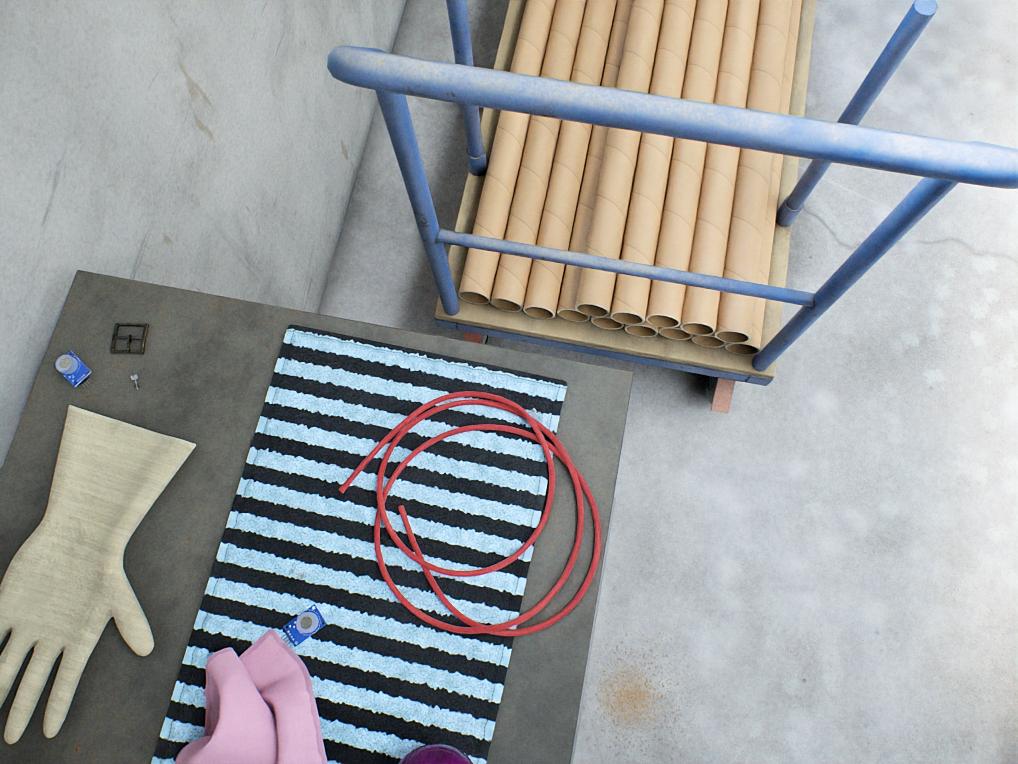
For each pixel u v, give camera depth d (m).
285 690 0.642
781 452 1.517
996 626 1.418
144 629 0.676
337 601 0.687
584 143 1.427
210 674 0.657
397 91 0.607
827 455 1.513
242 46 1.106
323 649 0.676
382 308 1.623
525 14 1.510
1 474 0.731
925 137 0.570
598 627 1.436
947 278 1.609
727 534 1.476
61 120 0.775
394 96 0.780
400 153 0.880
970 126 1.706
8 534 0.715
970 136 1.699
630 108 0.581
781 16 1.424
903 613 1.429
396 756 0.651
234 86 1.104
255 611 0.686
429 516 0.706
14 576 0.689
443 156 1.719
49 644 0.677
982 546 1.458
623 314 1.327
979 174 0.564
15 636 0.677
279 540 0.703
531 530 0.700
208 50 1.019
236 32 1.082
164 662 0.680
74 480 0.718
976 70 1.745
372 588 0.689
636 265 1.075
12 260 0.744
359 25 1.555
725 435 1.529
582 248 1.359
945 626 1.420
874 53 1.765
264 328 0.765
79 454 0.723
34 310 0.786
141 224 0.942
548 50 1.484
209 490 0.722
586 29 1.491
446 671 0.668
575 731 0.658
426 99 1.761
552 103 0.587
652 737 1.382
